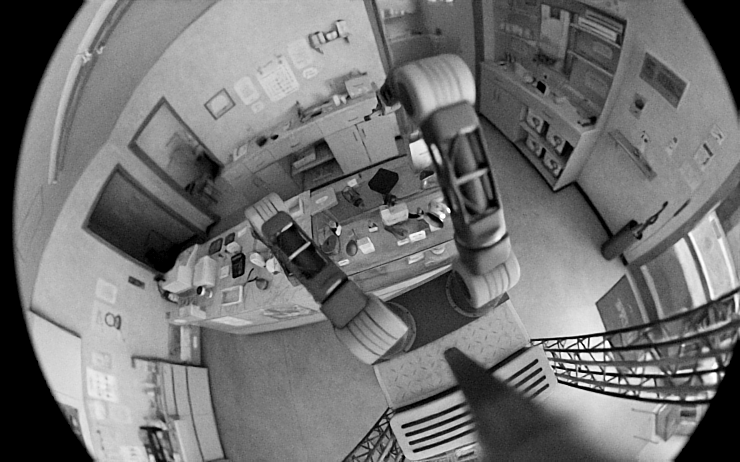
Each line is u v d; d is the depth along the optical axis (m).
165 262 2.755
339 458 1.034
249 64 1.398
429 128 0.267
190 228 2.557
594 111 1.070
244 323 1.322
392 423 0.380
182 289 1.025
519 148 2.062
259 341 1.758
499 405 0.071
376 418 1.215
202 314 0.973
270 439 1.164
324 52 1.572
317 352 1.604
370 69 1.848
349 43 1.541
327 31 1.398
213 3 0.712
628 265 1.100
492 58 1.881
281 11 1.089
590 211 1.535
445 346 0.505
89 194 0.684
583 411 0.708
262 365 1.615
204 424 1.076
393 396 0.463
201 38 0.934
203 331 1.957
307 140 1.952
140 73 0.700
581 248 1.416
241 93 1.603
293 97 1.872
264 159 1.957
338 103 1.830
